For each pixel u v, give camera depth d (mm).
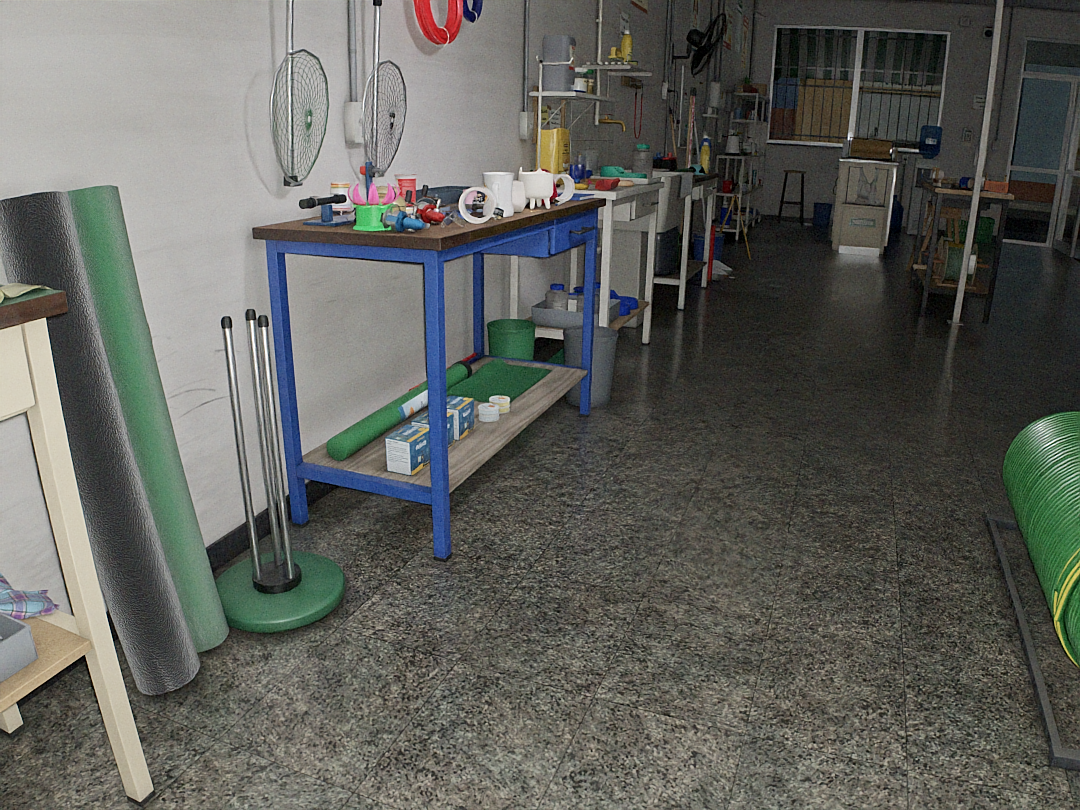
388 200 1887
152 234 1683
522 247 2576
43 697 1515
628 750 1467
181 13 1637
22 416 1438
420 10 2430
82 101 1448
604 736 1502
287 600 1822
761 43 10038
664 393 3491
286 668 1663
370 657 1713
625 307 3833
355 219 2007
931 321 5052
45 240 1285
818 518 2386
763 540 2253
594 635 1814
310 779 1369
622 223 4281
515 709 1571
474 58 2972
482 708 1571
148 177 1644
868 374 3851
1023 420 3268
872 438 3029
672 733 1512
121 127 1550
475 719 1539
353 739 1472
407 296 2785
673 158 5479
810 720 1544
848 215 7786
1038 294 6225
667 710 1575
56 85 1385
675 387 3575
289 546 1841
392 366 2759
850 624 1861
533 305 3947
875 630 1836
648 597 1968
